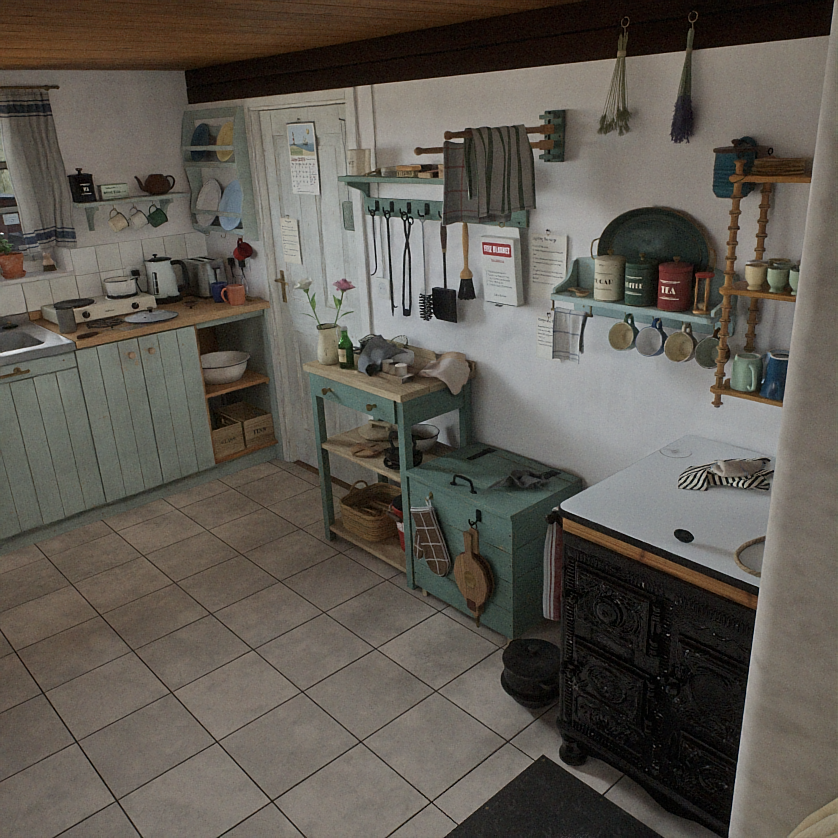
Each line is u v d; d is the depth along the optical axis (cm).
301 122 335.0
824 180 18.4
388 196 302.0
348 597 295.9
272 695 246.6
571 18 224.2
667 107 208.7
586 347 250.6
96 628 284.8
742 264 205.0
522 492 256.7
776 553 21.9
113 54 300.6
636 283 214.7
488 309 278.5
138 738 231.7
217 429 394.8
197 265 393.9
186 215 412.6
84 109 367.1
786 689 22.8
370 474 370.8
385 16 232.3
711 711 170.1
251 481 398.0
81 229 378.5
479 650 262.7
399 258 307.3
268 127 355.7
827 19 176.2
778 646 22.6
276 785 212.7
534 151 245.0
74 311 355.0
